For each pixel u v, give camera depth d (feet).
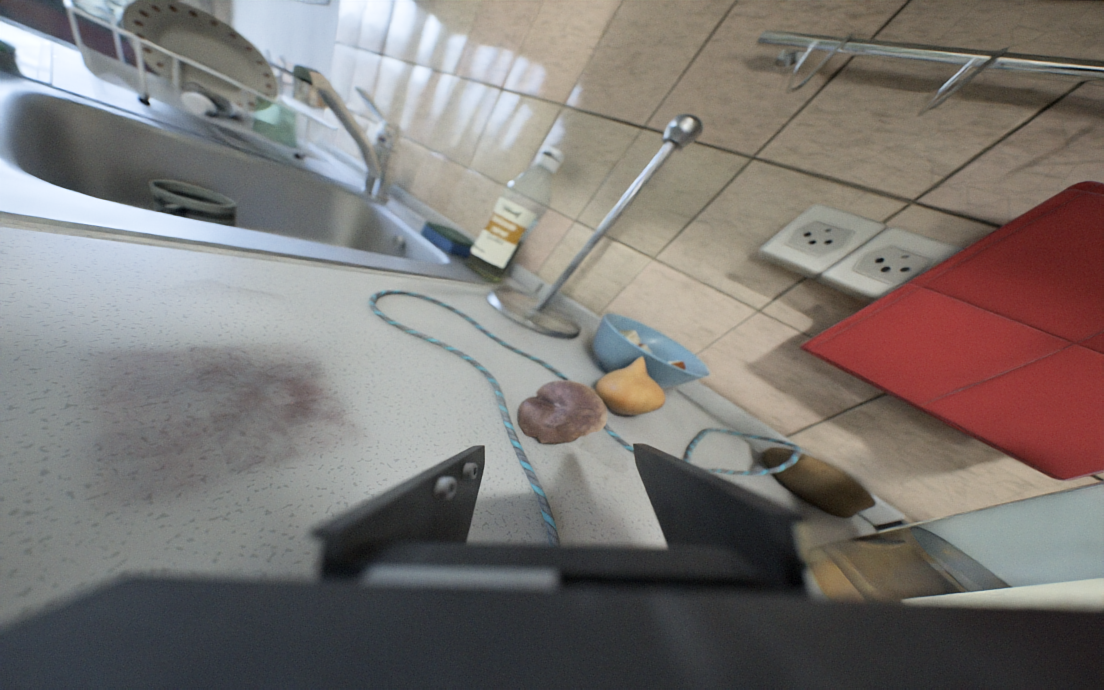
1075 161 0.692
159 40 1.685
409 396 0.571
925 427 0.897
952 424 0.752
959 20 0.753
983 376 0.712
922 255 0.767
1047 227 0.635
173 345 0.449
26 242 0.493
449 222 2.014
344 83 2.593
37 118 1.037
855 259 0.842
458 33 1.737
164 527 0.284
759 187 1.039
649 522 0.561
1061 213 0.623
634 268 1.344
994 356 0.698
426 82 1.967
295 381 0.488
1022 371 0.679
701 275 1.189
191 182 1.500
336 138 2.843
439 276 1.205
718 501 0.175
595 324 1.476
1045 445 0.675
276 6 3.215
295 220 1.885
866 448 0.982
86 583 0.239
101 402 0.347
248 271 0.690
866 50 0.793
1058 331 0.645
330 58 2.703
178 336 0.466
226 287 0.611
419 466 0.454
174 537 0.281
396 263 1.147
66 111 1.132
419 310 0.895
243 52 1.812
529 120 1.546
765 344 1.100
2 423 0.296
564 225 1.523
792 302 1.036
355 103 2.537
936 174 0.811
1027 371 0.675
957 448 0.867
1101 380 0.624
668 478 0.253
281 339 0.554
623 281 1.384
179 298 0.532
